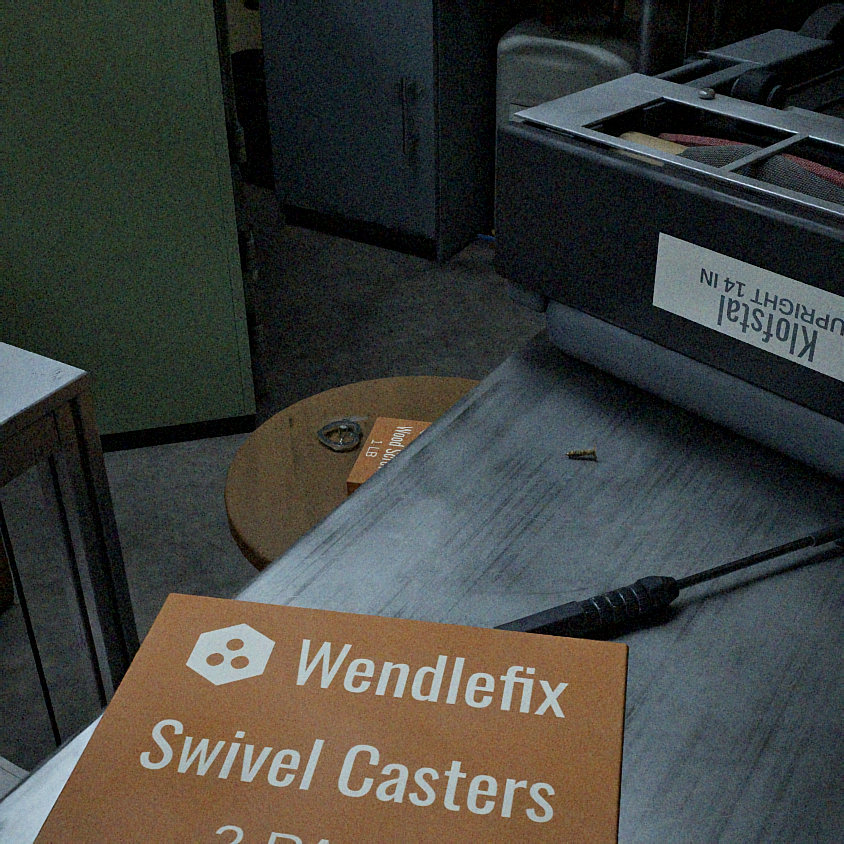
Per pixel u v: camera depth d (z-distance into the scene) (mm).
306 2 2696
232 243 2044
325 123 2827
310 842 311
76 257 1992
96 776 331
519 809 319
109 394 2138
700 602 516
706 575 517
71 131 1884
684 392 624
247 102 3160
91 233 1977
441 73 2624
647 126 671
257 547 973
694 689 473
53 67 1828
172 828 316
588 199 620
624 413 645
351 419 1127
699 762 442
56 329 2050
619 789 325
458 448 619
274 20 2767
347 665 366
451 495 584
